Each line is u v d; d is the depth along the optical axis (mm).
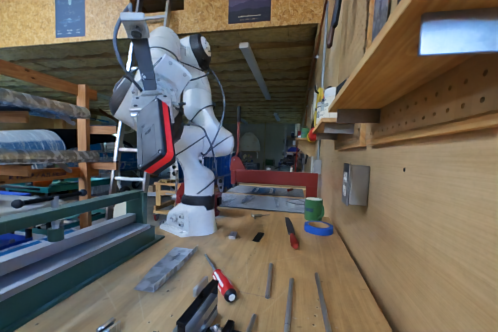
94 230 560
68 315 395
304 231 886
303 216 1109
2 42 3057
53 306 415
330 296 476
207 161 4191
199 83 846
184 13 2515
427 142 345
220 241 753
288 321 387
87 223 1941
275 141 9397
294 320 402
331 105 488
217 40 2736
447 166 297
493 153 229
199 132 787
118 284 491
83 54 3250
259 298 461
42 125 6347
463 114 241
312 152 2297
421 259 345
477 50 159
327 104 727
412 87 334
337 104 456
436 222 313
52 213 454
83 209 521
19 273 404
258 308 430
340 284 523
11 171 1285
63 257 469
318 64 2440
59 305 419
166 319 394
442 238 299
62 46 3007
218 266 586
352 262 636
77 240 517
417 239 358
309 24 2282
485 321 228
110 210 2319
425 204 342
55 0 2839
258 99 5481
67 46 2993
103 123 8345
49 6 2865
